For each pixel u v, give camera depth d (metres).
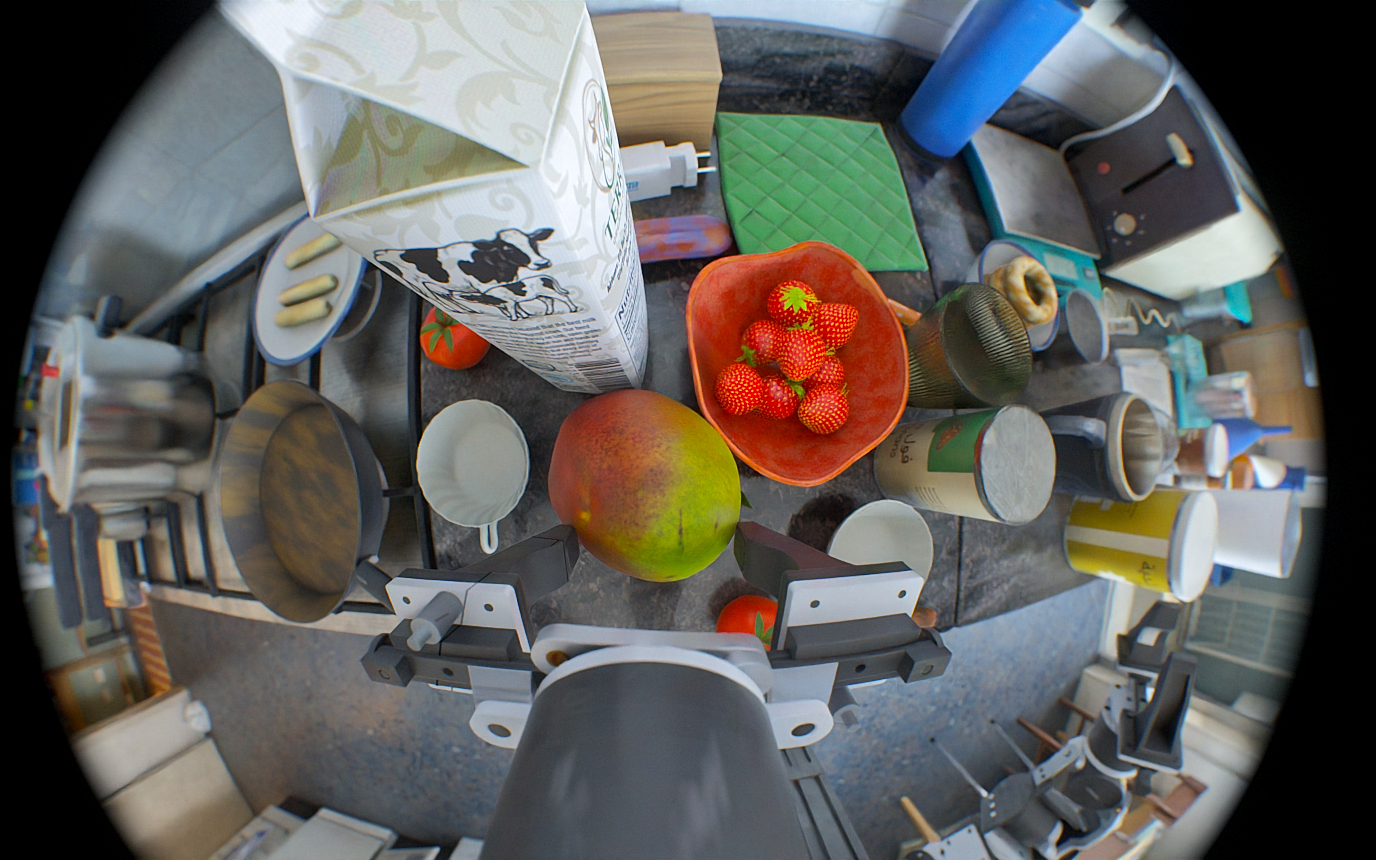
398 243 0.067
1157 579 0.166
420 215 0.059
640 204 0.260
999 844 0.185
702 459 0.148
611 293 0.116
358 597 0.323
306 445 0.269
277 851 0.811
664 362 0.265
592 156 0.069
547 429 0.267
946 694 1.193
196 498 0.277
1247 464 0.160
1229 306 0.172
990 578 0.269
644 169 0.225
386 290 0.312
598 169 0.074
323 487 0.270
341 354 0.315
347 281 0.257
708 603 0.271
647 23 0.172
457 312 0.112
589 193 0.074
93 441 0.121
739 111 0.256
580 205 0.072
